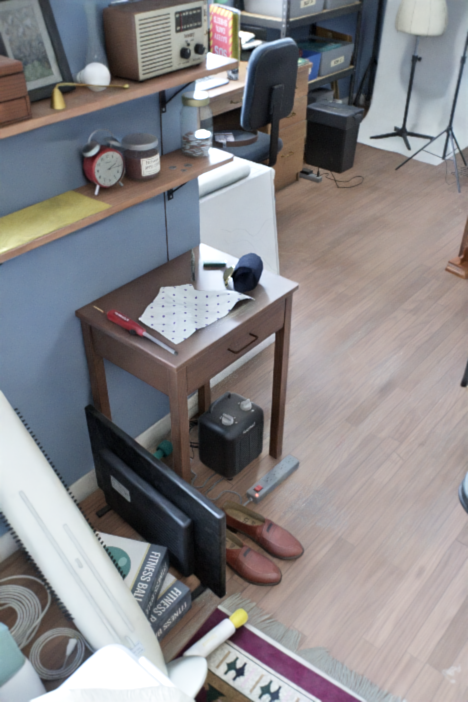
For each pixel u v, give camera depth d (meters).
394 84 5.261
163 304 1.831
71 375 1.966
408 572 2.006
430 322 3.087
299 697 1.693
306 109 4.442
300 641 1.828
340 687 1.713
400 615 1.892
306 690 1.707
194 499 1.733
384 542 2.093
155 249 2.037
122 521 2.154
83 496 2.220
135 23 1.449
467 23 4.731
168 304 1.829
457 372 2.788
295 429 2.505
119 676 1.025
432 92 5.092
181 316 1.796
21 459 1.514
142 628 1.561
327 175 4.500
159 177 1.749
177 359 1.672
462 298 3.257
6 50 1.333
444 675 1.754
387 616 1.889
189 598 1.864
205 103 1.784
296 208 4.083
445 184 4.396
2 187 1.540
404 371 2.792
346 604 1.919
